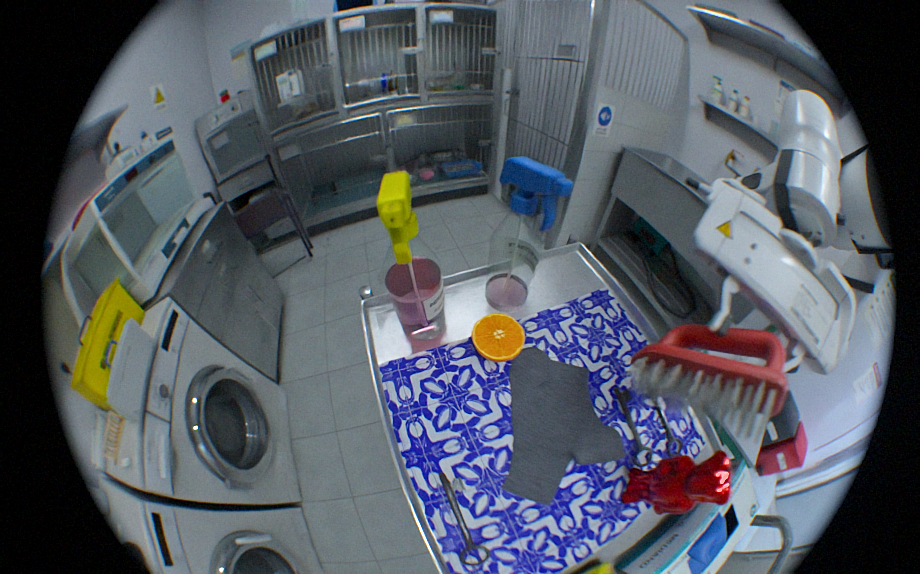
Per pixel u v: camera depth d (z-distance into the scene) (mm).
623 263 1421
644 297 1490
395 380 311
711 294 1216
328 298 1438
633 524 171
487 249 1739
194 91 532
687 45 541
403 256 207
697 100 766
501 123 1681
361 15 695
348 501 737
